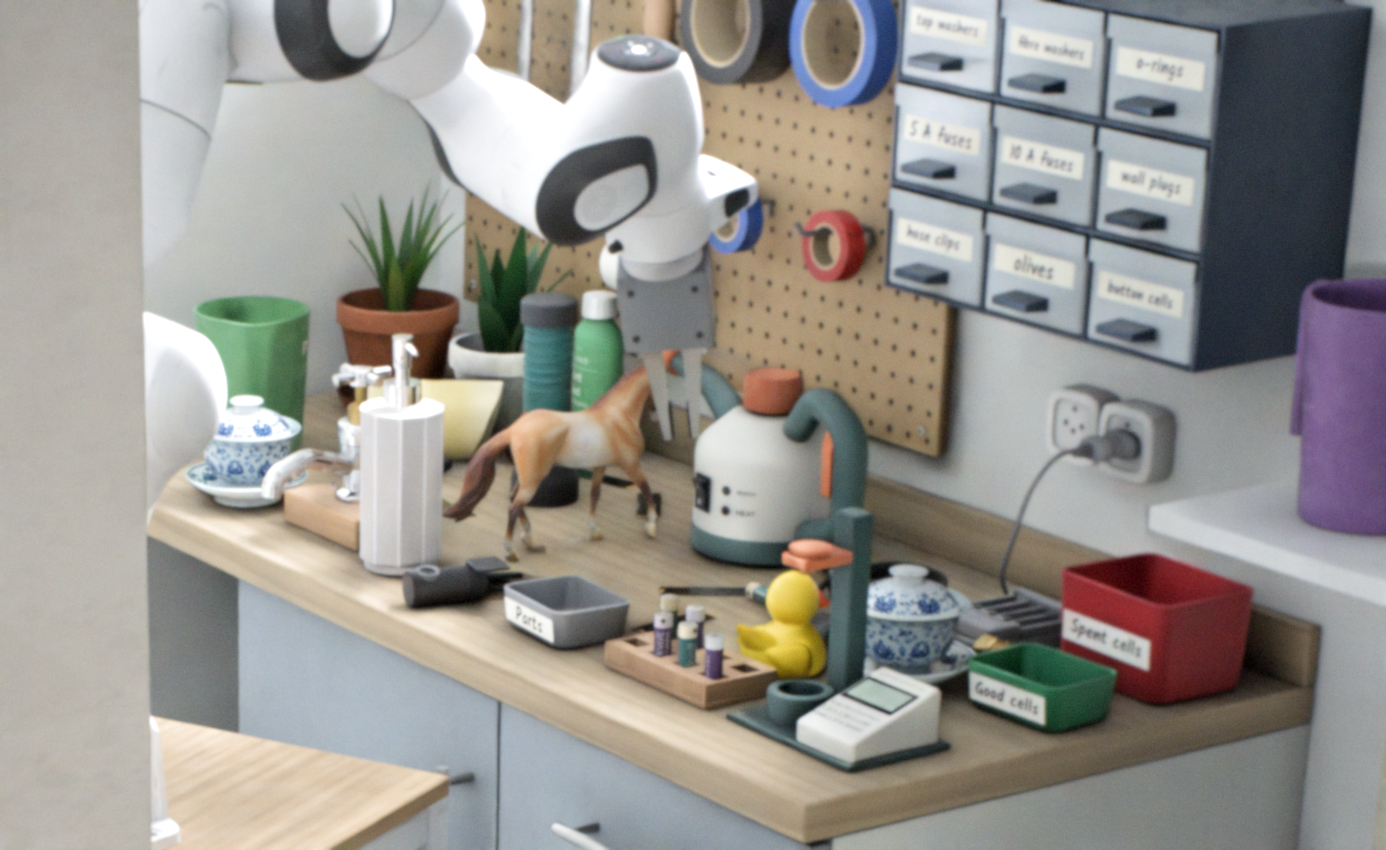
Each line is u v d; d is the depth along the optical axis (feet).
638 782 10.082
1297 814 10.434
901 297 11.296
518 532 11.626
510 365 12.399
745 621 10.814
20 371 4.363
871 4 10.901
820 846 9.529
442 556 11.390
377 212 13.181
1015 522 10.560
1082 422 10.754
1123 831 10.090
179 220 9.057
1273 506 9.625
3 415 4.369
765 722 9.953
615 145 10.235
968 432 11.271
